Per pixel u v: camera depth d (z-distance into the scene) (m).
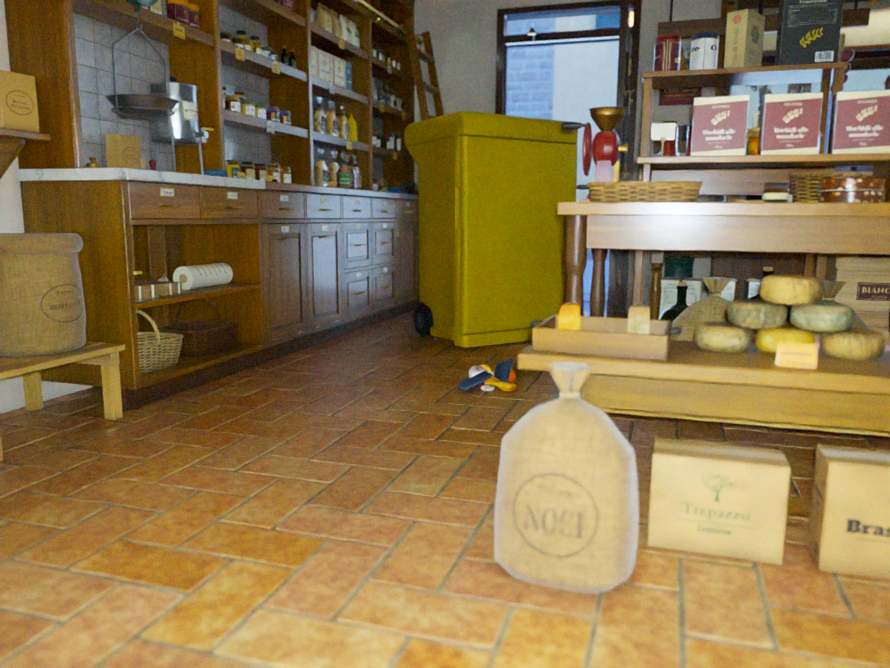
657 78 3.105
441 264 4.223
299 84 4.197
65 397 2.910
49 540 1.636
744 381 1.496
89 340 2.701
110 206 2.578
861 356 1.572
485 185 3.957
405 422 2.593
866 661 1.211
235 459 2.188
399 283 5.240
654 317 3.649
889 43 5.064
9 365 2.228
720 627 1.308
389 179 5.997
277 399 2.911
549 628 1.301
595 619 1.335
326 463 2.159
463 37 5.712
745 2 5.311
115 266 2.612
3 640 1.252
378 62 5.146
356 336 4.437
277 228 3.573
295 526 1.719
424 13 5.775
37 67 2.579
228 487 1.962
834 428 1.869
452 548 1.612
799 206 1.773
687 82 3.191
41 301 2.347
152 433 2.440
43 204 2.666
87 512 1.790
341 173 4.477
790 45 2.951
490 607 1.369
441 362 3.672
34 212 2.685
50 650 1.224
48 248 2.335
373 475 2.061
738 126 2.079
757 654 1.228
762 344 1.650
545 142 4.140
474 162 3.901
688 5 5.196
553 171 4.196
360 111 5.053
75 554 1.570
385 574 1.493
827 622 1.328
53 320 2.377
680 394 1.689
